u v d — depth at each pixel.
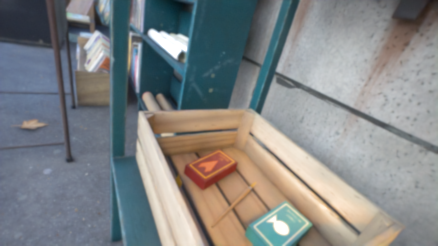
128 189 0.418
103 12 2.667
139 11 1.221
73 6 2.302
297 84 0.656
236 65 0.740
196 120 0.510
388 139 0.454
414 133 0.419
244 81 0.868
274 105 0.732
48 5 0.609
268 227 0.370
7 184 0.719
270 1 0.727
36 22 0.629
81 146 0.956
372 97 0.476
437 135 0.393
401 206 0.442
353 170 0.518
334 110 0.552
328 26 0.557
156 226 0.363
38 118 1.069
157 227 0.348
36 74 1.509
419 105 0.411
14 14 0.601
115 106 0.432
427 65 0.400
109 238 0.632
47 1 0.605
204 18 0.609
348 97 0.521
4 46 1.859
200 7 0.589
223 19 0.637
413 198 0.425
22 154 0.844
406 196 0.434
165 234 0.310
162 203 0.332
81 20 2.080
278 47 0.555
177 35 1.141
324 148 0.580
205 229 0.373
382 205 0.470
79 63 1.486
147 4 1.083
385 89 0.455
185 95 0.704
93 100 1.282
